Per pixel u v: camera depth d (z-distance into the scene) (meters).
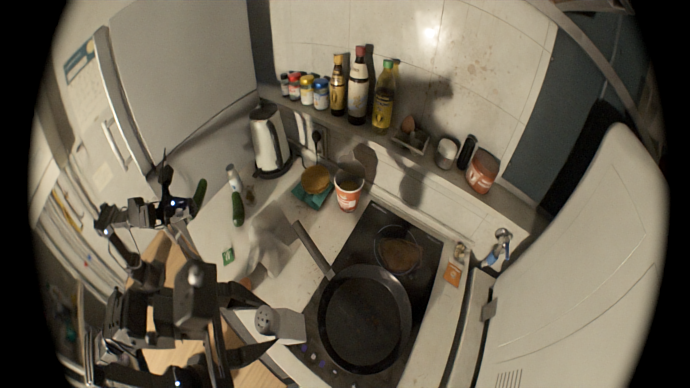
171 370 0.228
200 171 0.600
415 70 0.487
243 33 0.540
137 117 0.289
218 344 0.148
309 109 0.691
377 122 0.566
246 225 0.578
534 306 0.223
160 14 0.226
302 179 0.645
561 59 0.189
